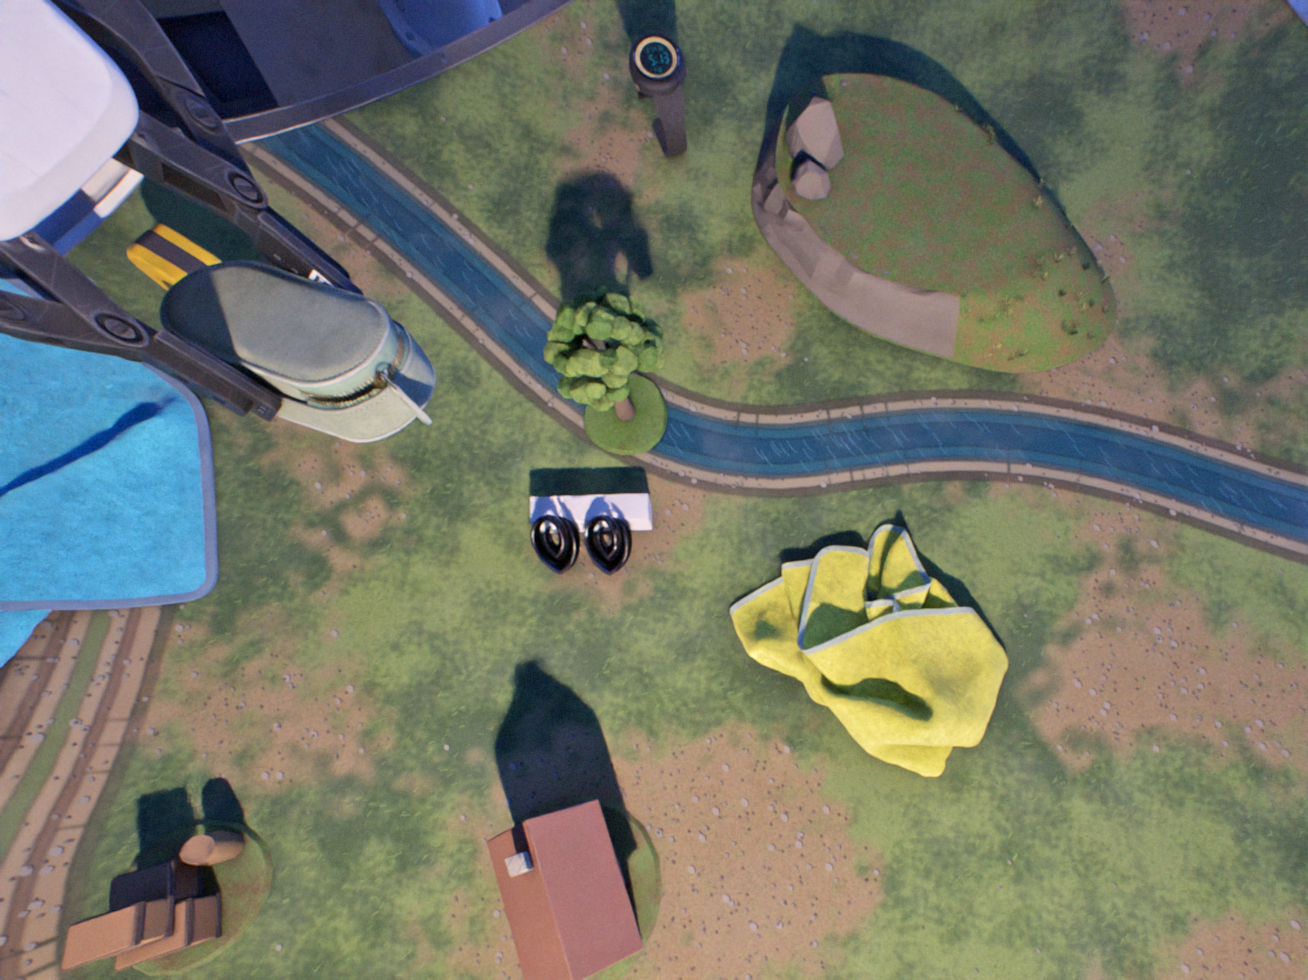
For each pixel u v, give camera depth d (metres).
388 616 0.578
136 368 0.621
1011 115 0.711
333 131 0.685
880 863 0.540
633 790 0.549
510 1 0.914
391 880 0.530
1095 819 0.552
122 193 0.362
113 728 0.554
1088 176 0.696
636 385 0.629
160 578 0.579
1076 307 0.634
